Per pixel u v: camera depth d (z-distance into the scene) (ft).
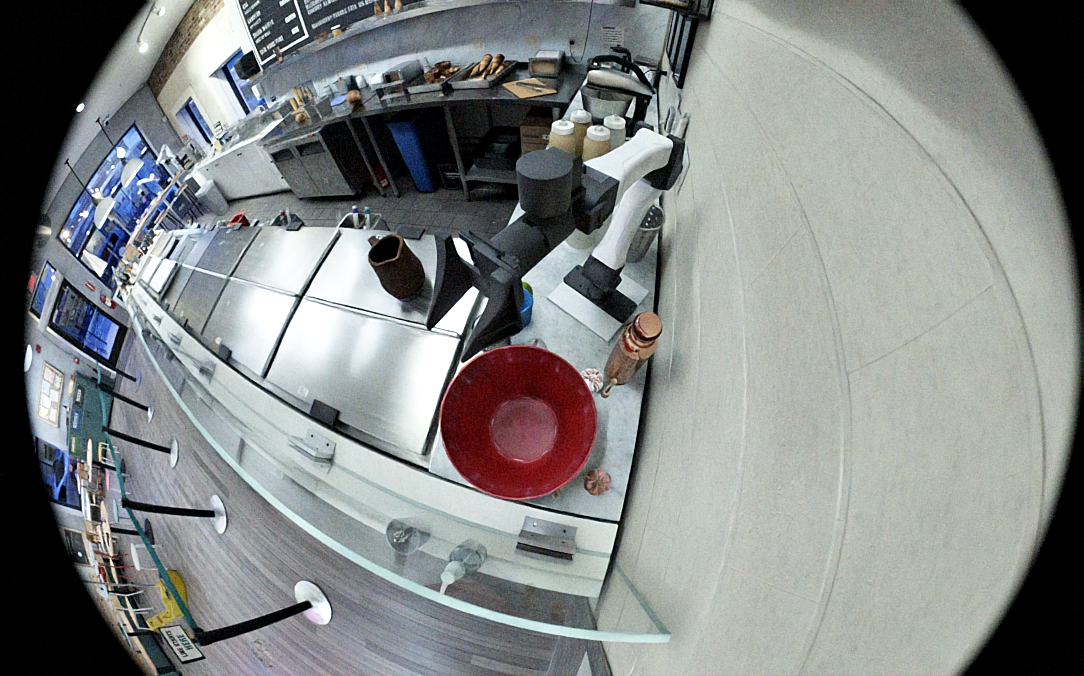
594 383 2.229
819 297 0.614
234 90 5.320
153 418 4.200
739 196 1.192
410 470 1.996
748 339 0.992
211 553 3.043
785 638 0.309
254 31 2.656
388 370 2.365
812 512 0.452
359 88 5.660
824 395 0.539
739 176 1.193
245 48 3.086
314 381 2.298
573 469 1.648
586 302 2.547
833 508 0.394
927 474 0.193
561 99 4.344
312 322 2.552
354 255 2.896
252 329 2.516
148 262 3.567
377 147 5.814
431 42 4.799
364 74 5.519
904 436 0.273
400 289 2.397
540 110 5.542
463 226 6.924
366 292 2.689
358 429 2.230
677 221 2.396
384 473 1.973
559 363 1.899
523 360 2.009
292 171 6.238
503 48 4.991
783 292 0.799
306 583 3.399
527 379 2.153
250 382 2.245
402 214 7.187
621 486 1.983
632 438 2.125
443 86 4.712
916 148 0.215
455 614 3.618
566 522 1.879
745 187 1.127
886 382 0.350
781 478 0.612
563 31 4.424
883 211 0.361
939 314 0.226
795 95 0.633
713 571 0.728
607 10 3.754
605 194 1.143
